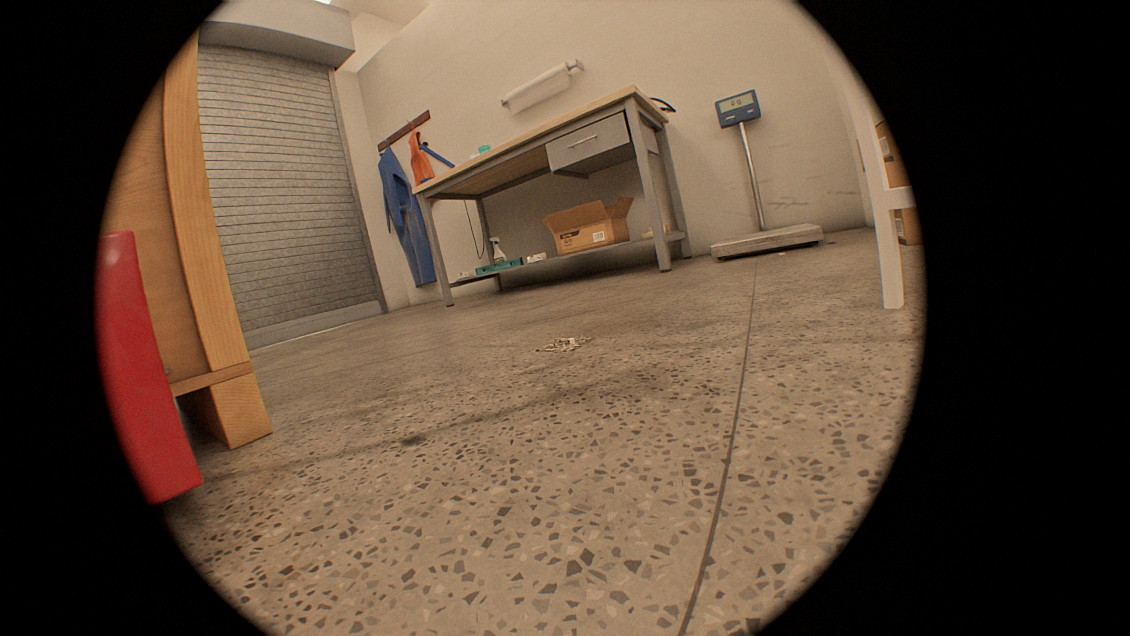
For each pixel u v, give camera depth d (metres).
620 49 2.180
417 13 4.136
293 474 0.398
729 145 1.962
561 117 1.775
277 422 0.622
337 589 0.211
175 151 0.487
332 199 3.309
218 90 2.547
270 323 2.763
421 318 2.137
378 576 0.219
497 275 3.040
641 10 2.045
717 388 0.385
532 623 0.167
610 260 2.536
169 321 0.483
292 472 0.403
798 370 0.371
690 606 0.154
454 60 2.944
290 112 3.042
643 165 1.626
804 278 0.822
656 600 0.163
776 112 1.781
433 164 3.328
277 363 1.503
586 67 2.334
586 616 0.164
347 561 0.238
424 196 2.508
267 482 0.386
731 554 0.177
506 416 0.446
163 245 0.484
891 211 0.437
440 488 0.317
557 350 0.707
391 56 3.365
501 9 2.587
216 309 0.523
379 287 3.592
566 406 0.436
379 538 0.260
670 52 2.018
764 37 1.710
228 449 0.520
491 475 0.321
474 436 0.410
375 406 0.604
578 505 0.255
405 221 3.646
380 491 0.330
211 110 2.506
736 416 0.318
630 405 0.399
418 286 3.816
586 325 0.881
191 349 0.503
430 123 3.246
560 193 2.651
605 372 0.523
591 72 2.323
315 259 3.122
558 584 0.189
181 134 0.494
